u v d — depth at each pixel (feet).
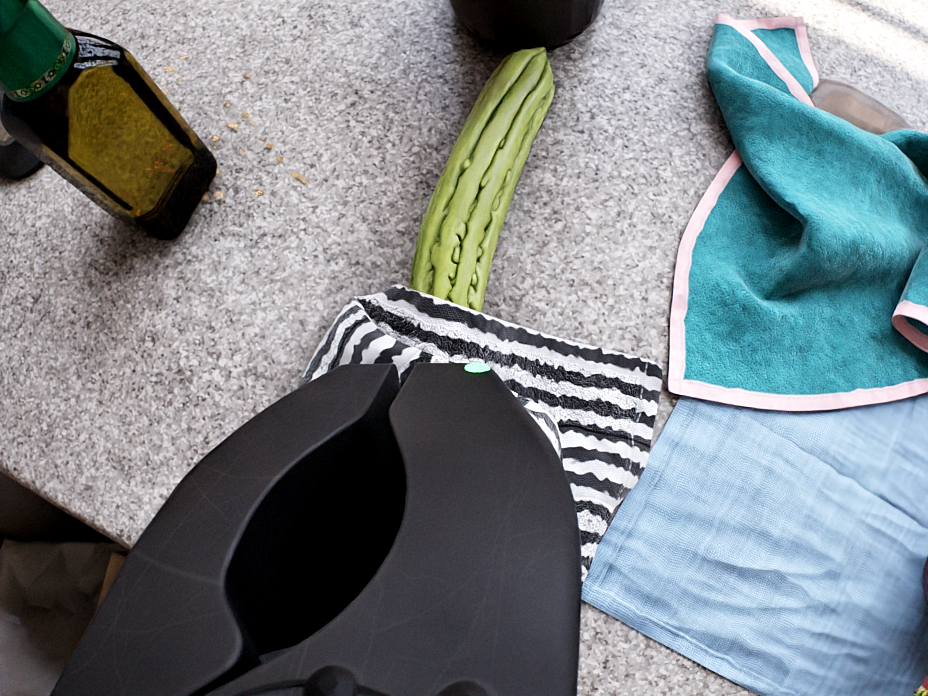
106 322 1.037
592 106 1.095
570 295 1.026
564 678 0.219
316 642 0.238
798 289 0.990
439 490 0.309
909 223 1.013
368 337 0.875
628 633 0.920
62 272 1.060
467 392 0.406
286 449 0.348
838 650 0.897
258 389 1.007
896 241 0.961
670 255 1.036
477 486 0.310
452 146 1.084
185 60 1.144
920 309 0.930
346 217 1.062
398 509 0.464
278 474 0.326
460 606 0.249
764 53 1.069
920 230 1.017
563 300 1.025
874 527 0.933
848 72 1.108
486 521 0.288
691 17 1.135
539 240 1.046
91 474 0.984
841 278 0.977
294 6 1.160
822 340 0.989
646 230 1.046
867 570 0.920
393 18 1.145
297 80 1.122
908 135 1.007
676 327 1.003
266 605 0.309
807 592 0.918
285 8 1.160
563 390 0.981
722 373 0.984
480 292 0.933
